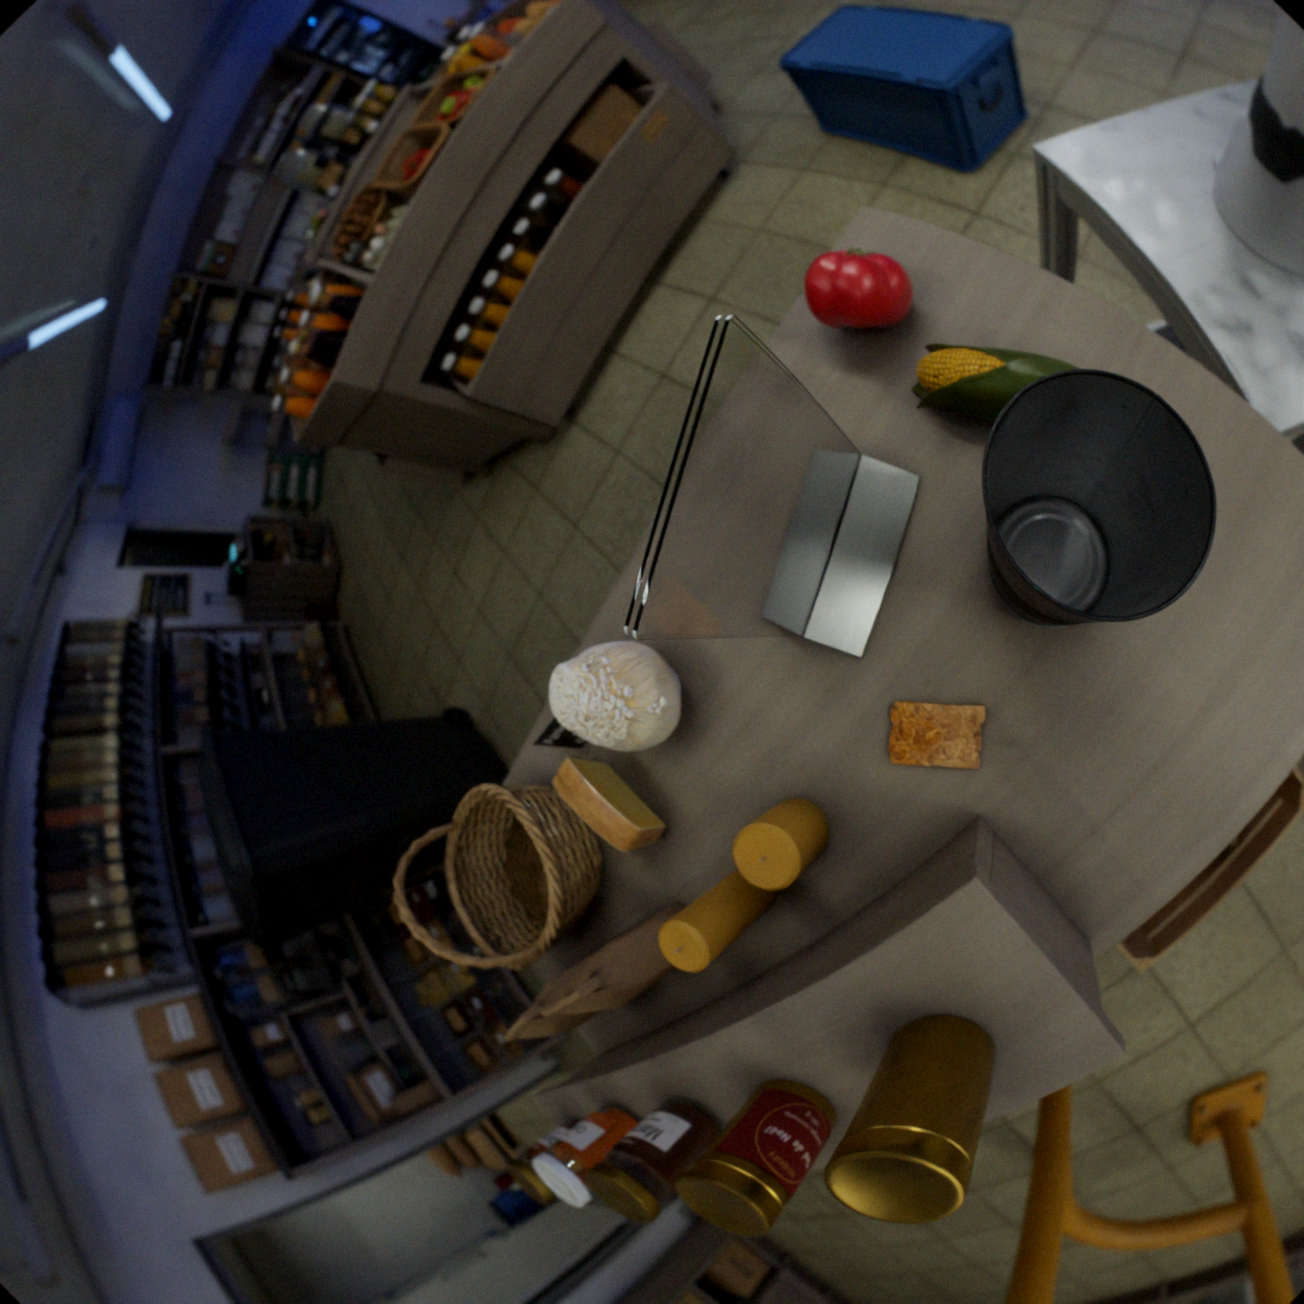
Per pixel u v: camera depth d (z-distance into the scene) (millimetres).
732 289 1228
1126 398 121
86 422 2025
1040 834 290
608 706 407
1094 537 257
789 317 394
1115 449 162
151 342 2274
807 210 1039
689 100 911
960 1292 611
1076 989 168
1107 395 129
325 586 3469
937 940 221
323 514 3813
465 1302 869
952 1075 165
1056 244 330
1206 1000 483
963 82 456
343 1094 1299
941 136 654
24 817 1021
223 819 1038
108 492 2483
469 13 1461
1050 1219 279
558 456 1715
